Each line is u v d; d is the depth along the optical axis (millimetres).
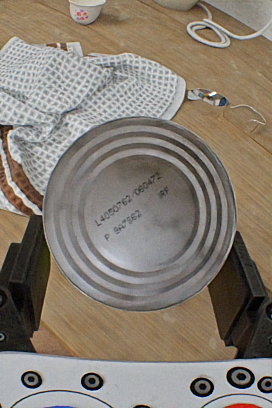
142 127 132
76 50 476
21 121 348
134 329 283
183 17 618
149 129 133
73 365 76
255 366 81
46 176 344
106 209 126
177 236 130
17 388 66
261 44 633
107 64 424
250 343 96
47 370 73
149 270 127
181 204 131
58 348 929
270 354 92
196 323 297
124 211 127
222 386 74
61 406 63
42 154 359
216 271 131
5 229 307
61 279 294
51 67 379
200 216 133
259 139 453
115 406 66
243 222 370
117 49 501
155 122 133
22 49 437
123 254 126
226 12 701
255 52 602
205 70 518
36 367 73
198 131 433
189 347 283
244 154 429
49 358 77
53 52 384
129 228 127
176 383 74
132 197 128
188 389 73
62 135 379
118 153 129
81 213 125
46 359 76
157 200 130
